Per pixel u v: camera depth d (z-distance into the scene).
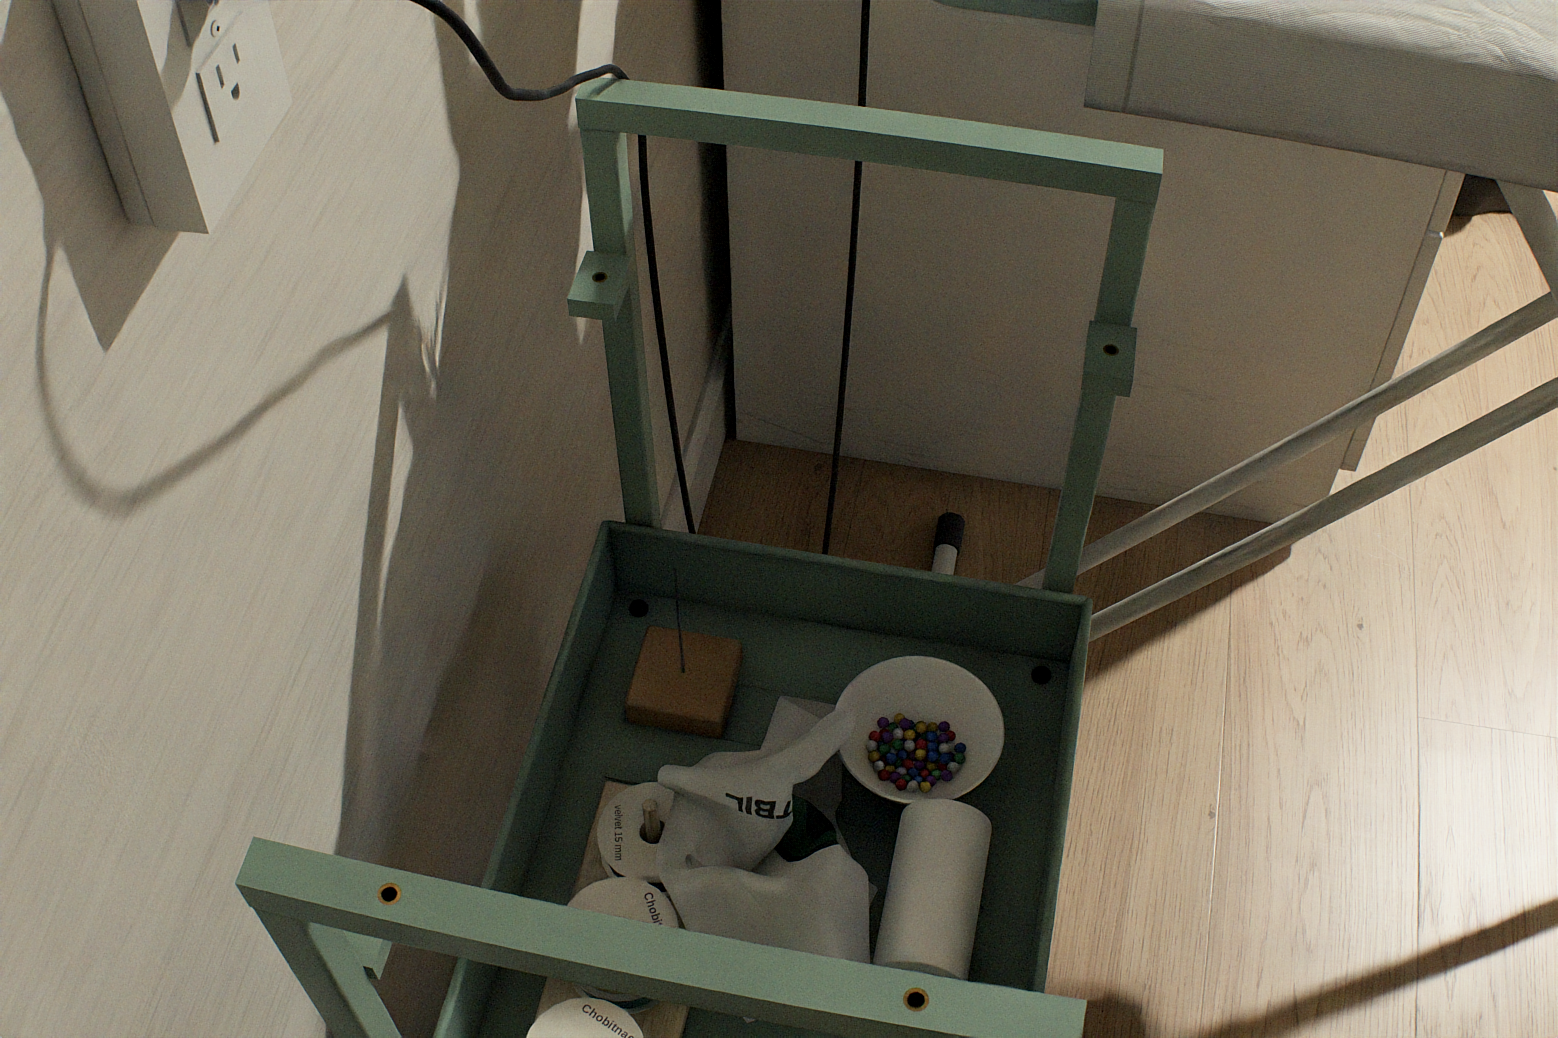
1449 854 1.400
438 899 0.520
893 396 1.616
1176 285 1.424
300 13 0.638
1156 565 1.608
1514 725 1.479
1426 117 0.736
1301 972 1.339
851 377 1.609
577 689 1.001
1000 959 0.906
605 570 1.027
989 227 1.423
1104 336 0.801
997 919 0.921
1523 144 0.732
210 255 0.603
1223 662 1.536
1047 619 0.995
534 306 1.031
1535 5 0.741
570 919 0.515
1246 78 0.747
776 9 1.293
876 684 0.990
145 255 0.555
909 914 0.873
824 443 1.693
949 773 0.962
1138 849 1.419
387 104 0.745
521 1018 0.891
